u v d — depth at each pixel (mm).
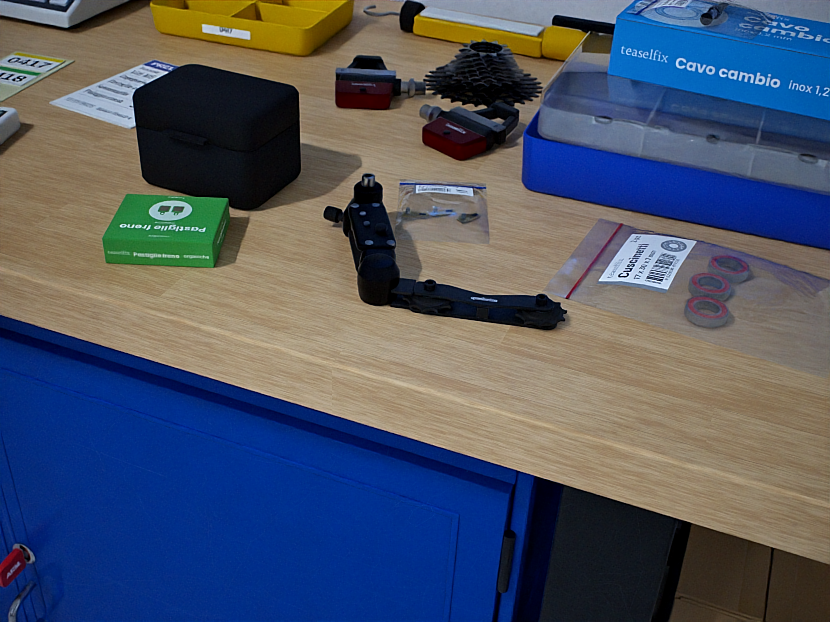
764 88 772
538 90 1038
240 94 786
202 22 1105
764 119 935
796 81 758
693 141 944
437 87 1032
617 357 652
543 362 644
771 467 569
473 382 623
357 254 730
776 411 612
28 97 968
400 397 626
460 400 609
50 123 919
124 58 1067
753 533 576
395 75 1002
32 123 918
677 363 649
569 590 724
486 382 624
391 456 715
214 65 1061
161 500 847
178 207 750
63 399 825
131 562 915
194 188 802
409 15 1157
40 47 1084
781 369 649
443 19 1146
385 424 643
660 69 802
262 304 686
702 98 946
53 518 926
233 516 820
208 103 768
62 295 698
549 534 874
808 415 610
